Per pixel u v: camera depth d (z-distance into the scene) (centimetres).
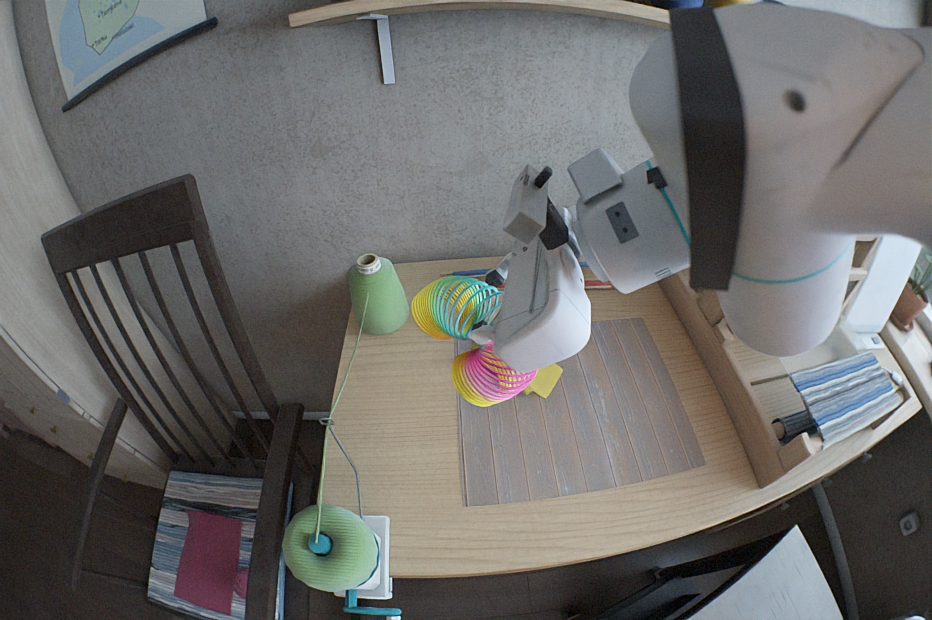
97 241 39.9
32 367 40.4
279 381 112.4
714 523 37.4
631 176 25.1
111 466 85.5
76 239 38.8
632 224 24.5
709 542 89.6
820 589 28.6
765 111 6.9
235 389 59.8
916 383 43.1
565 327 26.8
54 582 56.1
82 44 28.8
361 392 56.1
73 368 53.7
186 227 41.4
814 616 25.7
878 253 43.2
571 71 51.2
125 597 67.6
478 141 60.7
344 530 28.4
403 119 56.6
